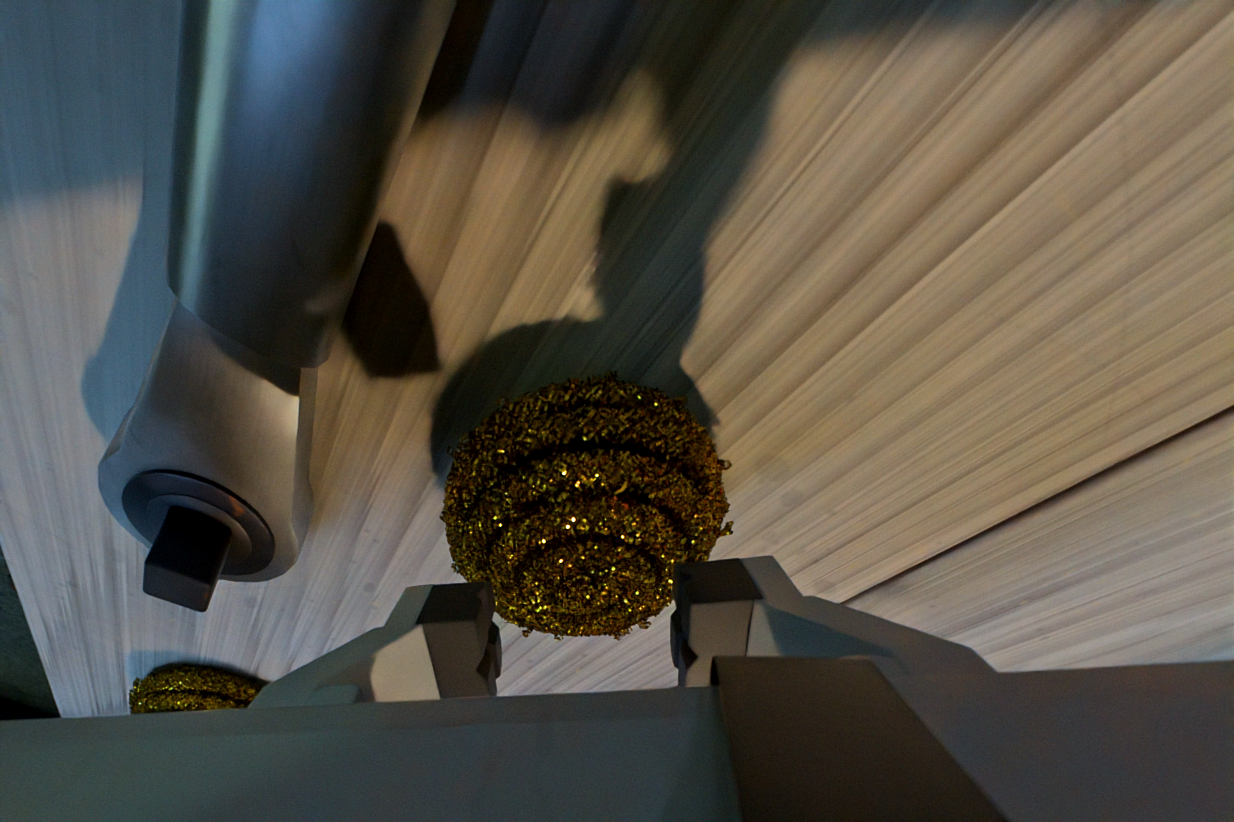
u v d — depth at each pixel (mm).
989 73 70
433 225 88
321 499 142
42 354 112
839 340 99
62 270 98
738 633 79
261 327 83
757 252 88
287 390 94
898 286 91
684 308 96
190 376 93
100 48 74
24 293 102
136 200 88
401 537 152
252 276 77
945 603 160
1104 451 114
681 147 78
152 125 80
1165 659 176
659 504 103
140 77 76
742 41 69
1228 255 84
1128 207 80
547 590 111
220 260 75
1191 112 72
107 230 92
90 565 173
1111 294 90
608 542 108
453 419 119
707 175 81
